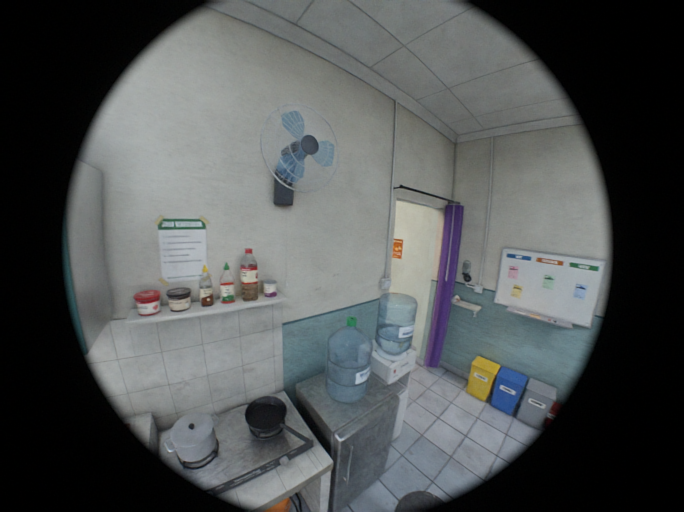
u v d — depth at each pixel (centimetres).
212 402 103.7
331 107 127.7
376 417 101.7
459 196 238.8
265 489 69.9
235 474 68.2
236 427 91.3
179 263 89.3
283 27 96.9
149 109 72.5
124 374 76.3
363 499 109.7
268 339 121.8
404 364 137.6
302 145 87.4
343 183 141.8
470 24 84.9
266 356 122.2
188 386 95.3
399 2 79.9
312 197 128.8
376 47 113.1
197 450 67.1
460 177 236.1
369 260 167.5
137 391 79.9
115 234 72.1
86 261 54.7
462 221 225.5
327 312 148.1
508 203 196.0
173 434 68.3
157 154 77.9
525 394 160.9
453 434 158.7
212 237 97.4
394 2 80.3
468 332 232.6
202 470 66.7
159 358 86.1
